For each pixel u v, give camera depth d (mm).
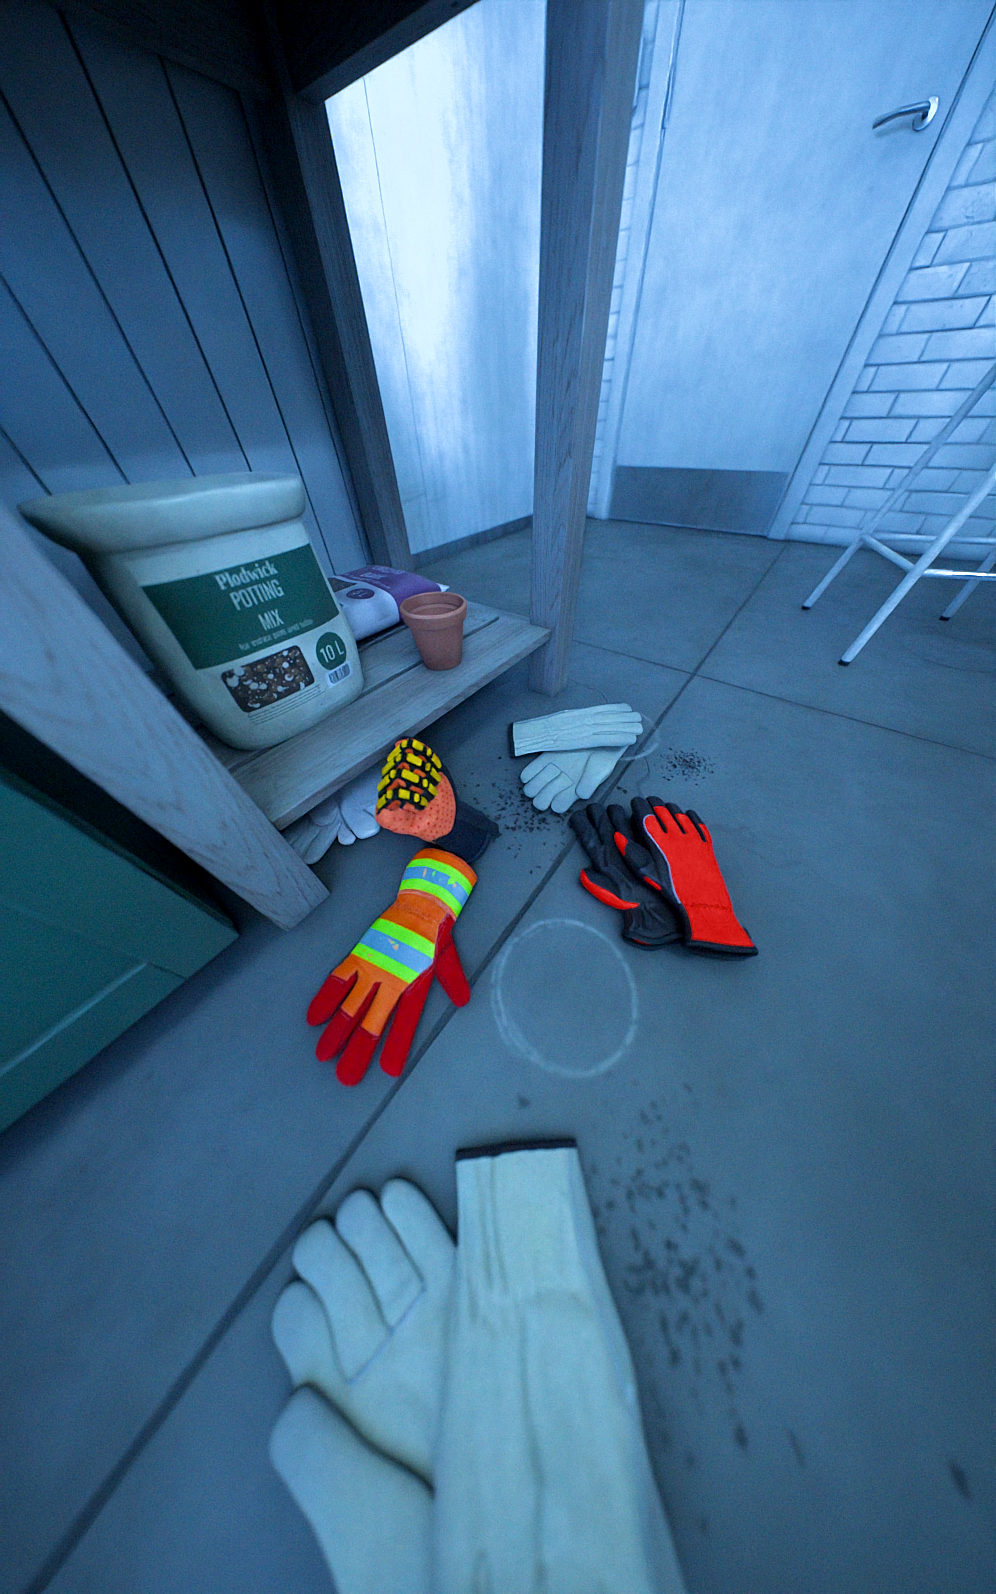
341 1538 209
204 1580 214
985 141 1004
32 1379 260
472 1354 243
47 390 483
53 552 541
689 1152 331
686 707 807
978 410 1241
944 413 1282
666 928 446
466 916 489
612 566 1507
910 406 1313
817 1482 229
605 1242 297
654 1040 389
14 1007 268
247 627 405
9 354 453
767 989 420
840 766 668
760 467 1623
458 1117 351
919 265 1155
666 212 1371
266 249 583
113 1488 233
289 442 712
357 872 539
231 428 640
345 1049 376
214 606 376
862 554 1537
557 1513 204
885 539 972
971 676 866
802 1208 307
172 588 349
